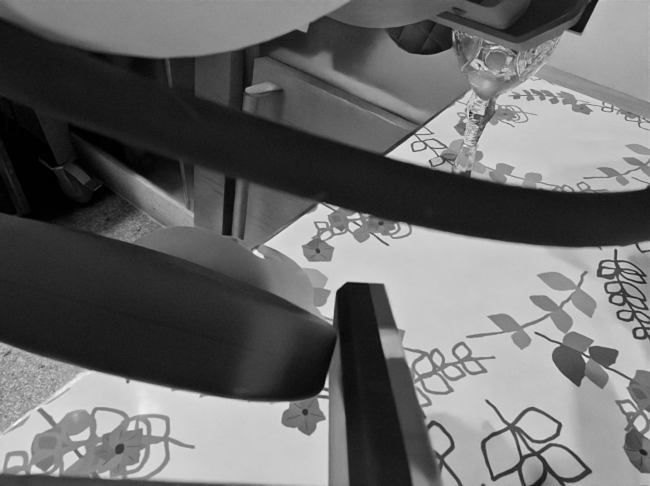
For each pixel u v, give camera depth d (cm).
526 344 35.2
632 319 37.6
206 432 29.0
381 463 5.4
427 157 50.1
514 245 42.2
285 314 7.3
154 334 7.2
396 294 37.4
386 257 40.0
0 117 204.3
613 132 56.6
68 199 174.1
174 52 5.2
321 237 40.9
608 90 63.9
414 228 42.6
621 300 38.9
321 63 95.1
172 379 7.1
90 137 171.4
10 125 201.1
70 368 130.2
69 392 30.0
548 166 50.8
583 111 59.3
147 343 7.2
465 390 32.3
